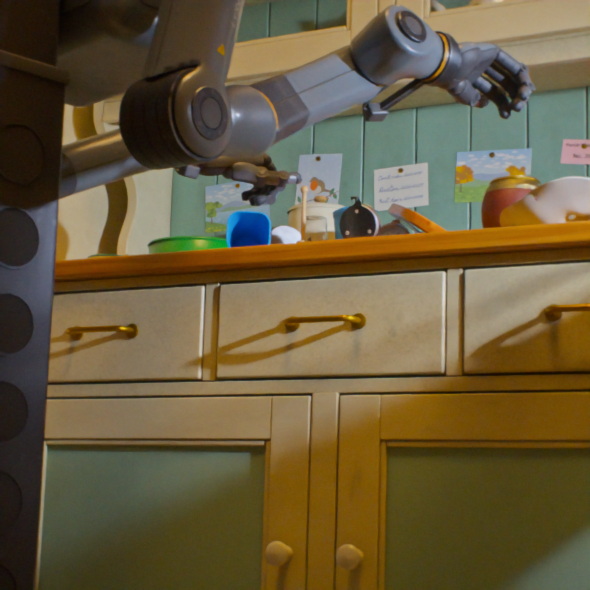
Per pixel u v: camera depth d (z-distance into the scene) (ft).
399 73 4.992
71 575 6.322
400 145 7.454
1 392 4.190
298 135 7.779
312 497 5.767
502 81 5.452
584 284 5.347
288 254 5.945
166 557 6.092
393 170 7.443
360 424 5.718
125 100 4.235
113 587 6.200
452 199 7.249
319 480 5.765
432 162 7.343
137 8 4.579
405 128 7.457
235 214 6.305
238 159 6.233
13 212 4.290
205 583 5.974
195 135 4.143
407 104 7.392
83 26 4.633
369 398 5.719
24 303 4.283
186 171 5.892
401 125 7.472
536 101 7.114
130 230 7.722
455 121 7.319
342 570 5.643
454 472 5.509
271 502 5.857
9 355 4.221
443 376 5.716
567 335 5.344
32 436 4.254
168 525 6.116
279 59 6.950
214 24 4.272
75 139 7.715
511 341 5.451
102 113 7.532
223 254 6.107
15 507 4.182
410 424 5.611
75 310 6.531
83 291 6.577
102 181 5.726
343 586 5.629
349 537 5.654
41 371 4.303
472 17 6.465
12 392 4.218
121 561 6.203
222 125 4.233
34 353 4.291
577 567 5.206
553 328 5.377
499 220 6.215
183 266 6.201
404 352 5.667
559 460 5.311
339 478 5.722
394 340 5.698
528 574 5.292
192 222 8.028
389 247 5.715
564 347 5.342
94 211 7.848
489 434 5.440
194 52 4.217
